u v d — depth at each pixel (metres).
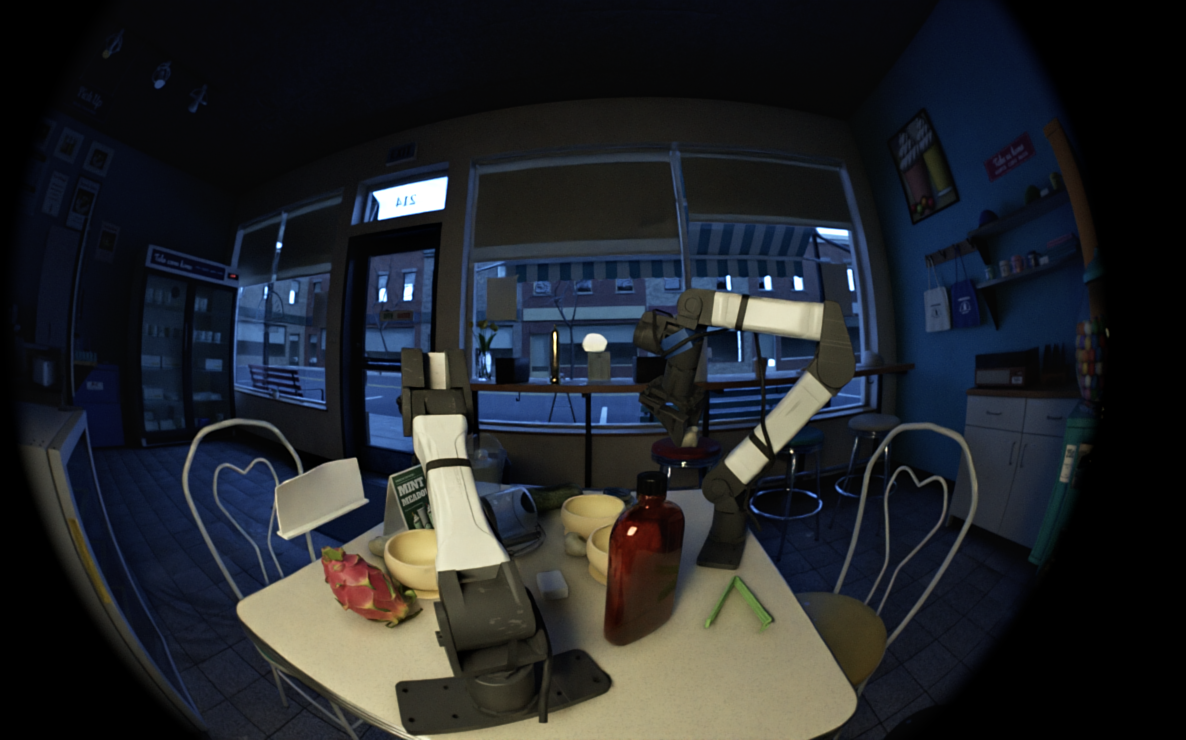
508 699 0.159
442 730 0.125
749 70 1.910
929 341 1.468
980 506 0.515
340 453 2.529
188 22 0.644
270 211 3.037
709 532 0.485
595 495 0.621
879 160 1.814
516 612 0.201
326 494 0.320
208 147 2.075
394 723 0.122
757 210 2.276
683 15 1.534
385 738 0.323
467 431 0.420
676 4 1.454
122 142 1.103
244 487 1.670
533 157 2.575
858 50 1.275
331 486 0.333
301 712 0.284
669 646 0.250
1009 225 0.562
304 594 0.272
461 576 0.233
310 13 1.208
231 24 0.936
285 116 2.137
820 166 2.214
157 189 1.871
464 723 0.138
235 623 0.502
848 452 1.875
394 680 0.180
